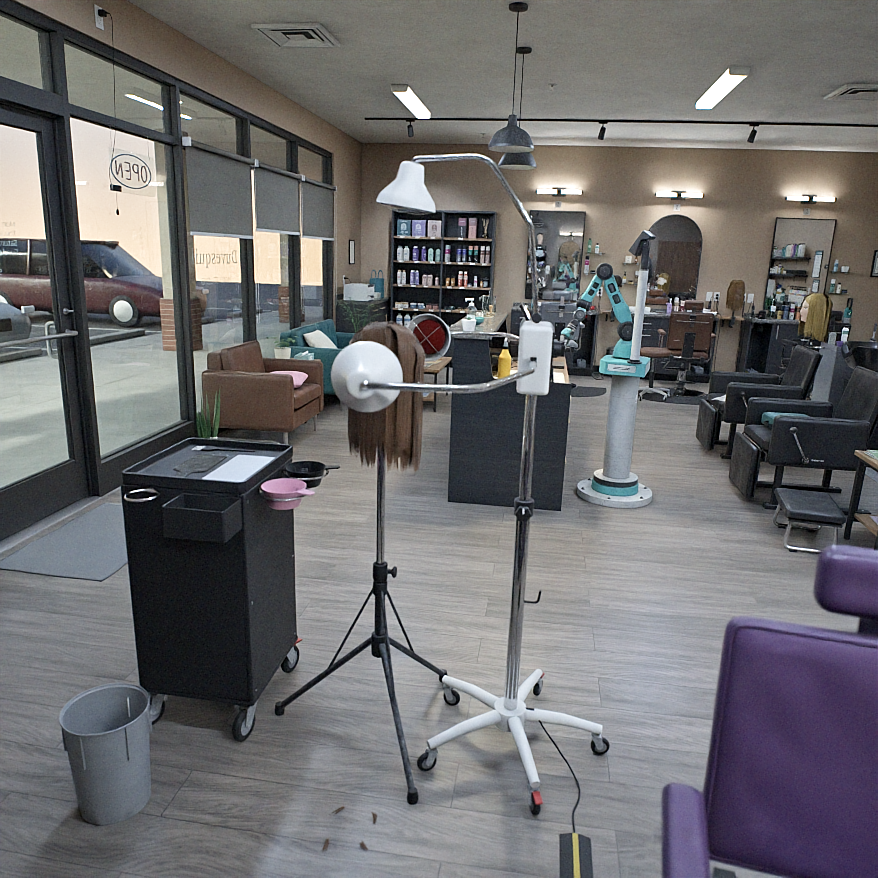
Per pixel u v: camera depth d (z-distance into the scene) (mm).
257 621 2095
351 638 2741
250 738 2156
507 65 5180
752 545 3784
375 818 1861
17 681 2386
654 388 7706
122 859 1706
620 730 2253
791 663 1094
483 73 5434
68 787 1927
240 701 2111
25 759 2025
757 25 4084
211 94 5105
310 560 3419
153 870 1679
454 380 4099
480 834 1825
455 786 1990
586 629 2867
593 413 6911
